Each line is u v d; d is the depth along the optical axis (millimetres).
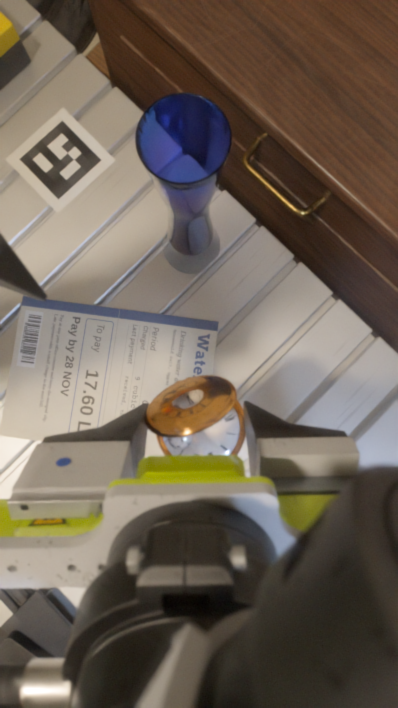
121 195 504
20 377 486
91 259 498
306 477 177
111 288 496
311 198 591
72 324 490
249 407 232
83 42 979
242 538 133
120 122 512
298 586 53
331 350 484
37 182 507
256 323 488
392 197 496
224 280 493
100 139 511
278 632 51
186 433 207
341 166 501
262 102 509
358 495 55
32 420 481
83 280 496
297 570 55
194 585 105
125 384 483
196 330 487
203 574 105
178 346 486
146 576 105
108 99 515
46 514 159
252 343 487
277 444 180
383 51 512
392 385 480
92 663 107
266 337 487
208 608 109
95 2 626
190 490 143
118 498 142
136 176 506
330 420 478
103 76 518
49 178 507
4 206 506
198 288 494
